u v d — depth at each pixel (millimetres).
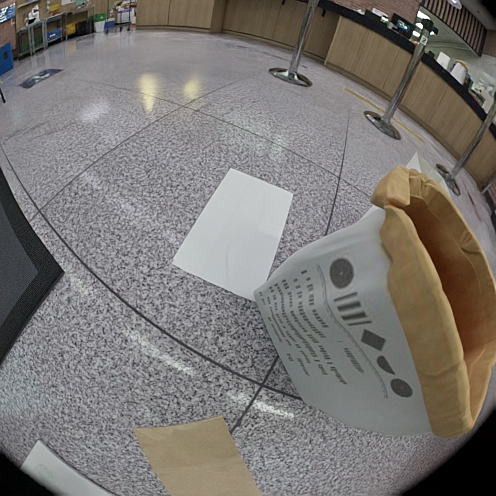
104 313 309
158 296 350
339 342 186
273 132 720
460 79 964
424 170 314
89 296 320
